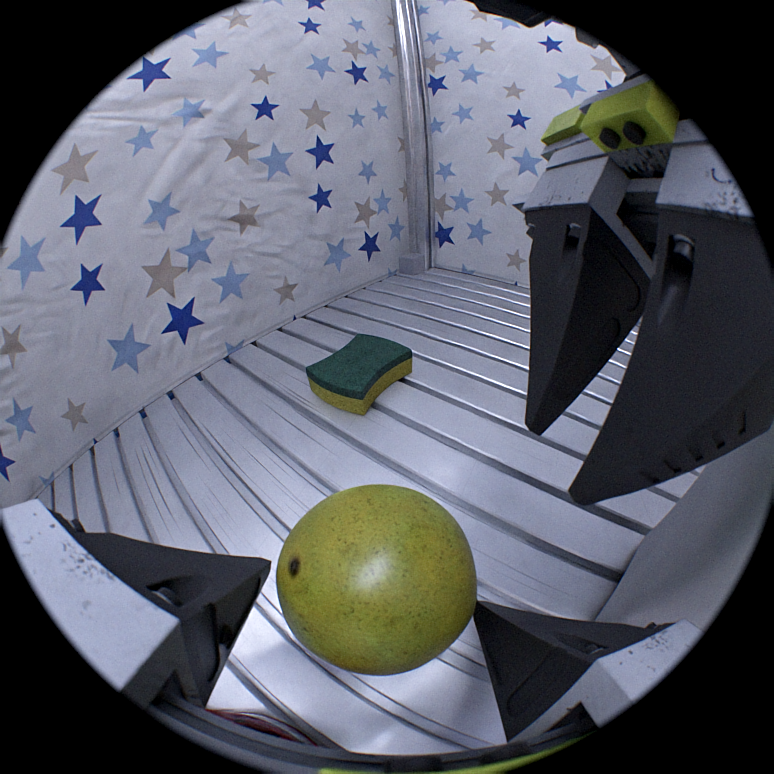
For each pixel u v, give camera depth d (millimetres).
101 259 200
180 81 148
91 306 209
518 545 166
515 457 224
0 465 112
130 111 128
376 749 64
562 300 72
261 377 334
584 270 64
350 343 324
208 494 208
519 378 304
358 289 534
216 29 119
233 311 366
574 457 226
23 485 145
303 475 239
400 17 254
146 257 246
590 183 55
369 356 301
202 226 285
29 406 156
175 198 241
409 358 310
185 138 208
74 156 106
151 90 129
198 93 179
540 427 84
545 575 145
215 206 286
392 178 486
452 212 535
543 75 249
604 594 121
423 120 423
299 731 68
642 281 64
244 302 374
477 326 400
